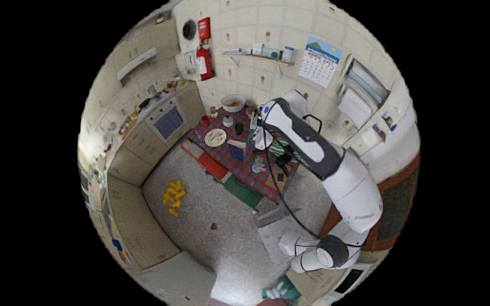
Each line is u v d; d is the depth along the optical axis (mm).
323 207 1202
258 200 880
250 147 800
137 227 458
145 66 584
